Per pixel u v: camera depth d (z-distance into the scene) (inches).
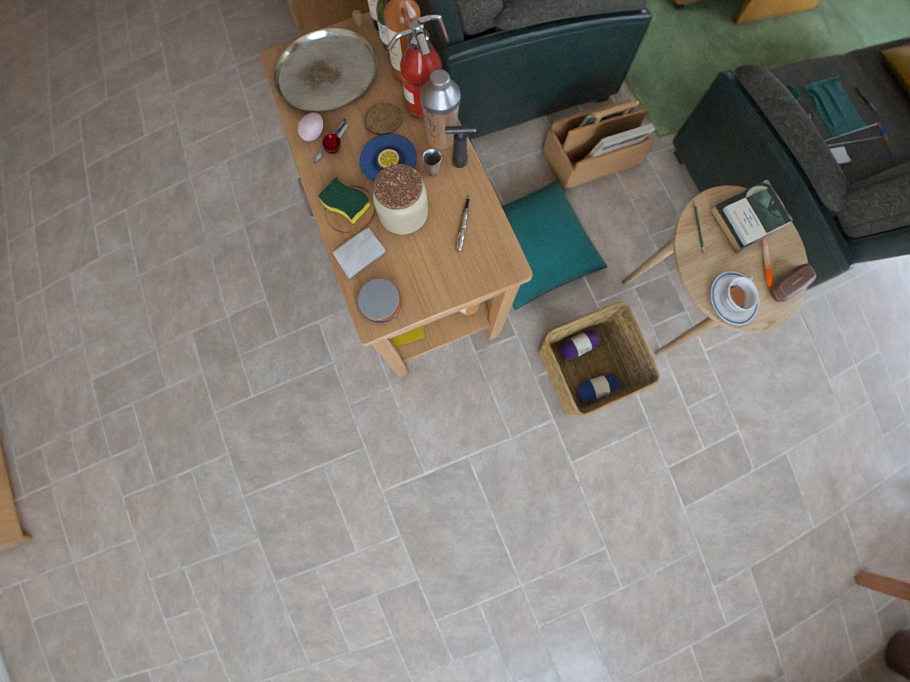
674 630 64.92
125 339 71.64
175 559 66.51
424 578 66.37
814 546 66.49
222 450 69.04
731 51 79.49
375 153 45.72
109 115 78.26
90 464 68.58
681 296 72.54
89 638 64.29
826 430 69.26
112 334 71.77
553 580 66.27
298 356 71.16
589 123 66.43
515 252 44.63
